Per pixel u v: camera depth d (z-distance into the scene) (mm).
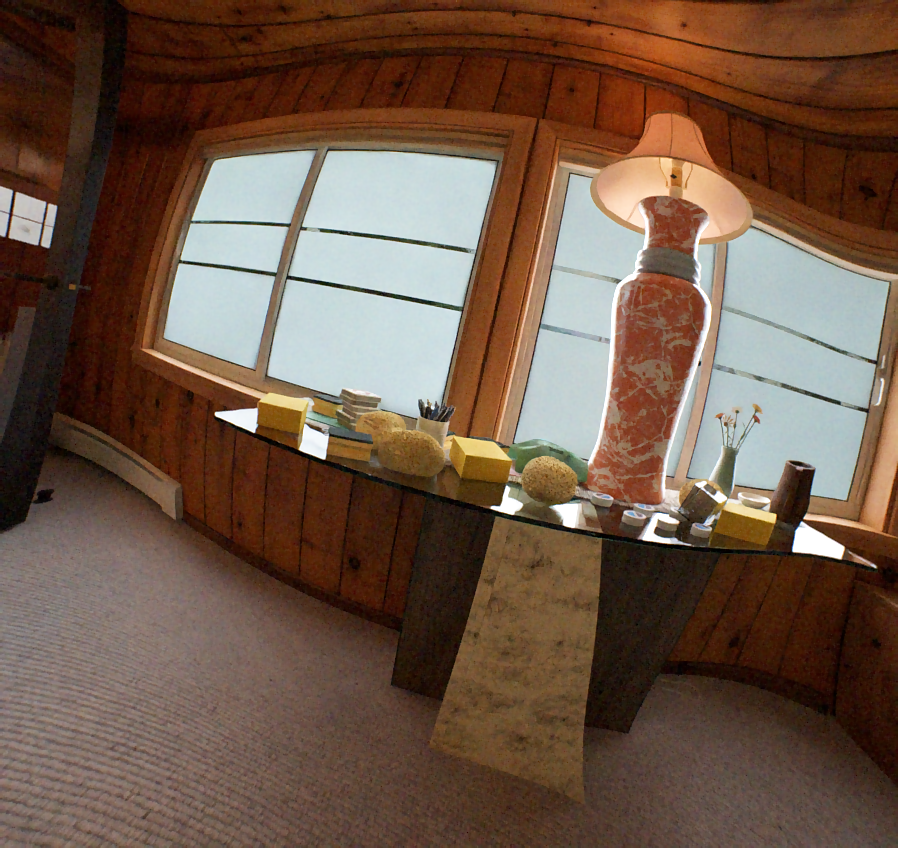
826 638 1111
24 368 1103
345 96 1436
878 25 884
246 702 765
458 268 1495
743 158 1208
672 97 1250
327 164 1587
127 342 1600
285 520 1425
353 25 1244
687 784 798
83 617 877
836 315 1236
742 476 1296
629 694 899
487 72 1354
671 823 728
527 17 1115
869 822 882
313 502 1407
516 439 1453
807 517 1146
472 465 942
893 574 1086
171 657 821
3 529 1122
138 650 820
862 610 1059
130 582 1005
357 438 879
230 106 1545
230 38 1343
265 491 1441
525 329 1409
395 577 1359
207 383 1463
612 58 1213
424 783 689
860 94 1007
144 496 1525
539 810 687
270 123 1475
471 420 1333
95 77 1081
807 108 1073
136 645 831
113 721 700
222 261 1614
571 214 1442
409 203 1527
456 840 624
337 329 1555
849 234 1123
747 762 885
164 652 828
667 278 987
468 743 761
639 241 1406
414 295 1515
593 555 756
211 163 1658
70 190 1090
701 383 1328
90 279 1673
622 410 1034
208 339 1614
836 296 1236
